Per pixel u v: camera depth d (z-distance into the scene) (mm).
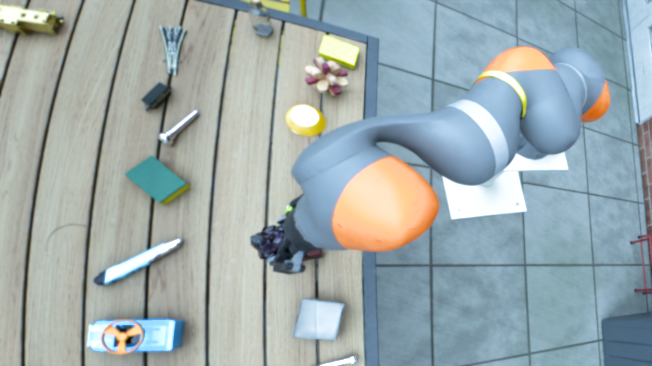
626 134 2516
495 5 1913
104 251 477
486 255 1676
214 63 603
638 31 2650
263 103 655
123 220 498
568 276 1984
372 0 1468
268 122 658
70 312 438
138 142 519
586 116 945
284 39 689
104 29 484
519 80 551
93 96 475
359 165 358
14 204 393
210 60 599
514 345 1703
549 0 2203
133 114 516
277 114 670
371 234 370
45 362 406
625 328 1895
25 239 402
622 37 2671
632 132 2567
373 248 396
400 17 1545
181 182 544
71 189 451
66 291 437
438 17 1672
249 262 614
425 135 437
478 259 1646
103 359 460
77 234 454
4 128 383
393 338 1360
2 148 381
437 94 1621
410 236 394
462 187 1631
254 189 632
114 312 478
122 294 488
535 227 1886
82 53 462
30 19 385
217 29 609
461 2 1771
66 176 447
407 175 393
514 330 1716
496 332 1652
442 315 1500
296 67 700
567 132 642
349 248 414
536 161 1282
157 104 536
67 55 450
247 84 639
